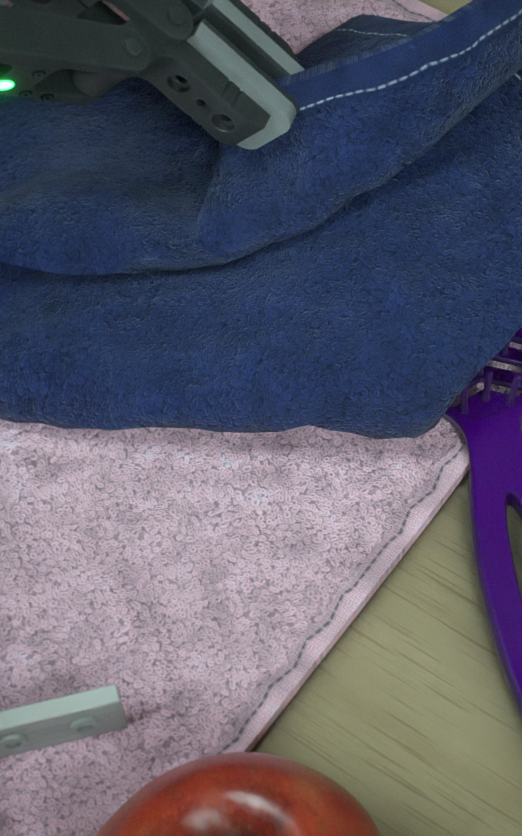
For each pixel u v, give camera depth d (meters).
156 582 0.542
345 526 0.550
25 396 0.555
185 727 0.517
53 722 0.504
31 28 0.495
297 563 0.543
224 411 0.541
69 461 0.564
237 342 0.548
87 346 0.556
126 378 0.551
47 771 0.511
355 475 0.559
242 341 0.548
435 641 0.534
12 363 0.557
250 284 0.559
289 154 0.559
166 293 0.565
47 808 0.505
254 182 0.560
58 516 0.554
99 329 0.558
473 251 0.558
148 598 0.539
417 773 0.513
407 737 0.519
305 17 0.661
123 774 0.510
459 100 0.554
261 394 0.540
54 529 0.552
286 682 0.523
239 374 0.543
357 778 0.513
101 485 0.559
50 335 0.559
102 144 0.607
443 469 0.559
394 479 0.558
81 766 0.512
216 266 0.569
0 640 0.533
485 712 0.522
